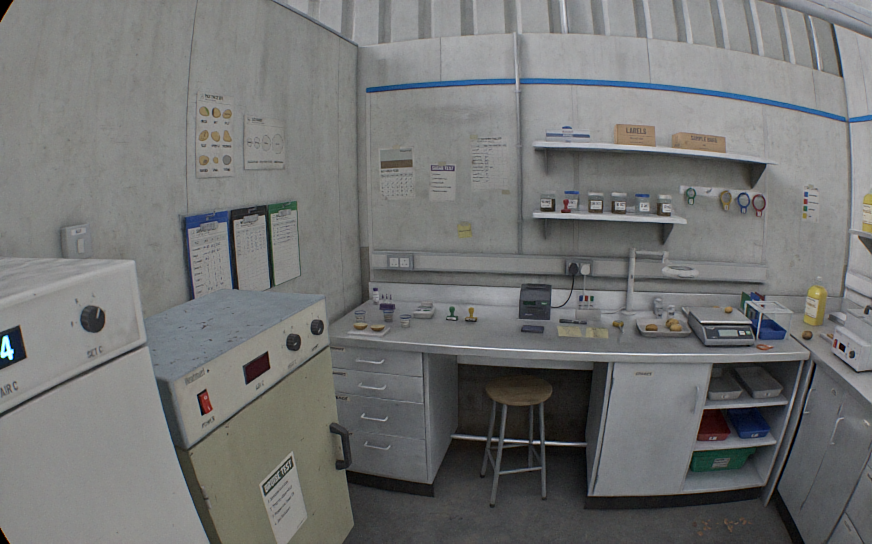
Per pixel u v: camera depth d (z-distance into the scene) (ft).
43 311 1.096
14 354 0.945
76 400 1.222
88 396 1.286
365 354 6.833
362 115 8.376
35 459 0.965
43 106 2.289
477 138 7.965
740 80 6.553
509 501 7.151
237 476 2.480
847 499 3.361
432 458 7.139
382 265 8.727
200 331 2.747
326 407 3.729
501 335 6.778
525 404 6.622
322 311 3.663
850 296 6.382
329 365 3.794
